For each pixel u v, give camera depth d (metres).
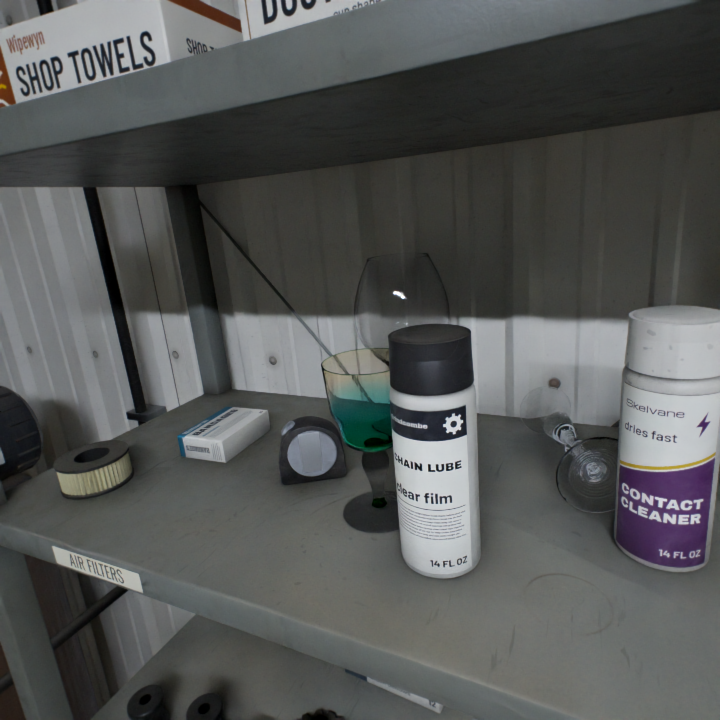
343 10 0.337
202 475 0.606
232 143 0.401
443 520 0.387
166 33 0.405
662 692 0.303
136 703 0.693
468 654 0.338
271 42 0.257
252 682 0.765
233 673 0.783
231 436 0.638
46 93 0.467
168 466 0.637
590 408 0.664
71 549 0.494
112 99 0.312
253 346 0.876
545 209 0.623
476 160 0.642
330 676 0.762
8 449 0.883
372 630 0.363
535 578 0.398
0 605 0.595
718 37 0.232
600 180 0.586
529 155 0.597
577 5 0.198
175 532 0.500
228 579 0.428
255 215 0.812
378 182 0.707
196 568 0.445
